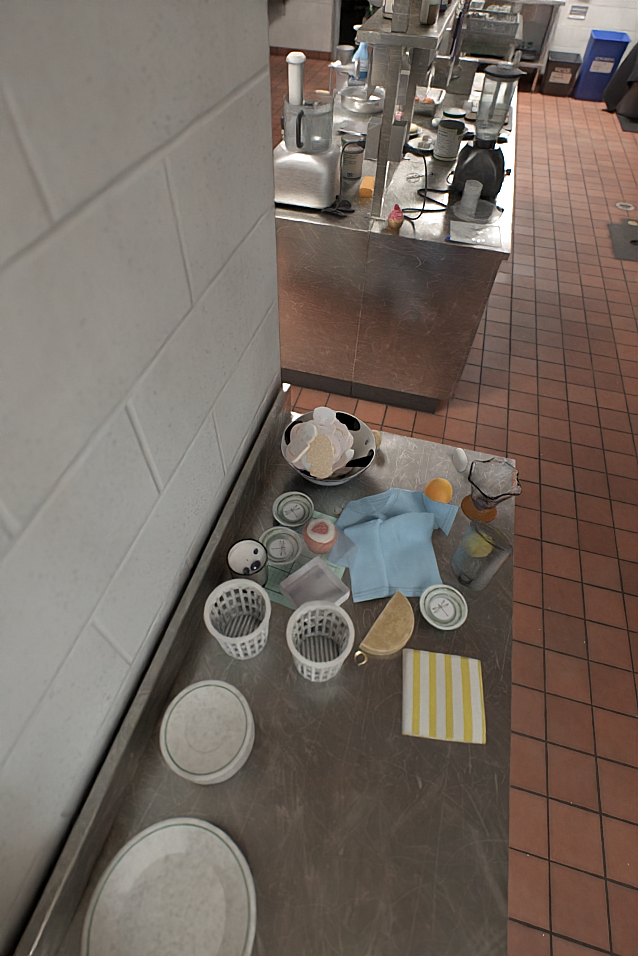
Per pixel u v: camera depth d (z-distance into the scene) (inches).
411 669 35.39
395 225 75.28
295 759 31.95
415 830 29.78
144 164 20.21
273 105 223.41
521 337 117.96
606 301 128.97
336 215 77.75
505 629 37.84
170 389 26.99
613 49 224.57
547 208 163.50
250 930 25.38
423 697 34.21
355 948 26.47
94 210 17.95
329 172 73.56
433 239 73.73
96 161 17.48
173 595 34.54
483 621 38.17
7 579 17.90
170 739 29.80
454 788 31.19
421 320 84.70
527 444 96.03
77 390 19.32
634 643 71.77
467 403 102.89
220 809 30.16
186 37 21.04
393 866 28.68
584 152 197.24
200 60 22.50
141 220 20.88
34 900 25.18
